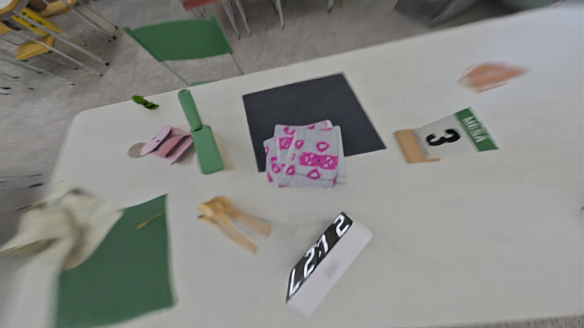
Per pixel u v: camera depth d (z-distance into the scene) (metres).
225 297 0.255
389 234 0.255
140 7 1.981
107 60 1.649
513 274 0.219
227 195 0.316
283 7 1.564
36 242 0.303
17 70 1.830
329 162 0.276
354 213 0.273
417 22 1.245
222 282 0.263
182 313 0.255
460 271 0.228
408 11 1.244
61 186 0.375
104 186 0.363
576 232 0.226
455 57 0.360
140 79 1.460
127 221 0.323
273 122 0.363
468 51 0.361
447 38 0.383
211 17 0.492
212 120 0.390
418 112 0.324
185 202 0.323
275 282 0.253
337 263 0.195
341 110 0.350
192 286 0.267
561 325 0.589
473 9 1.214
